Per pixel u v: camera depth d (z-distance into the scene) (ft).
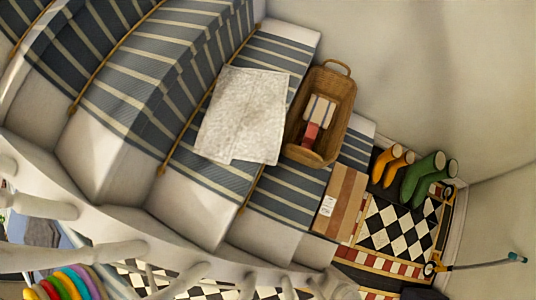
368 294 2.881
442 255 2.974
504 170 1.984
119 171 1.178
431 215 3.351
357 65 2.482
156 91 1.169
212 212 1.573
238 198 1.594
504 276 1.018
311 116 2.541
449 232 3.139
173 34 1.333
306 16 2.157
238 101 1.870
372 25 1.821
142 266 3.106
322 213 2.415
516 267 0.842
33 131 0.792
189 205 1.591
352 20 1.904
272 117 1.823
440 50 1.527
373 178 3.581
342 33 2.143
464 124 2.083
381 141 3.701
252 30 2.237
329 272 2.299
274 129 1.782
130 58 1.271
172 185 1.649
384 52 2.053
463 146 2.431
